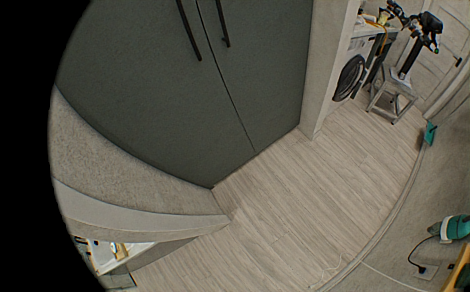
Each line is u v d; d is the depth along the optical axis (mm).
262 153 1150
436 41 437
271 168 1084
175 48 250
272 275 654
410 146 1151
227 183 1016
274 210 918
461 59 496
